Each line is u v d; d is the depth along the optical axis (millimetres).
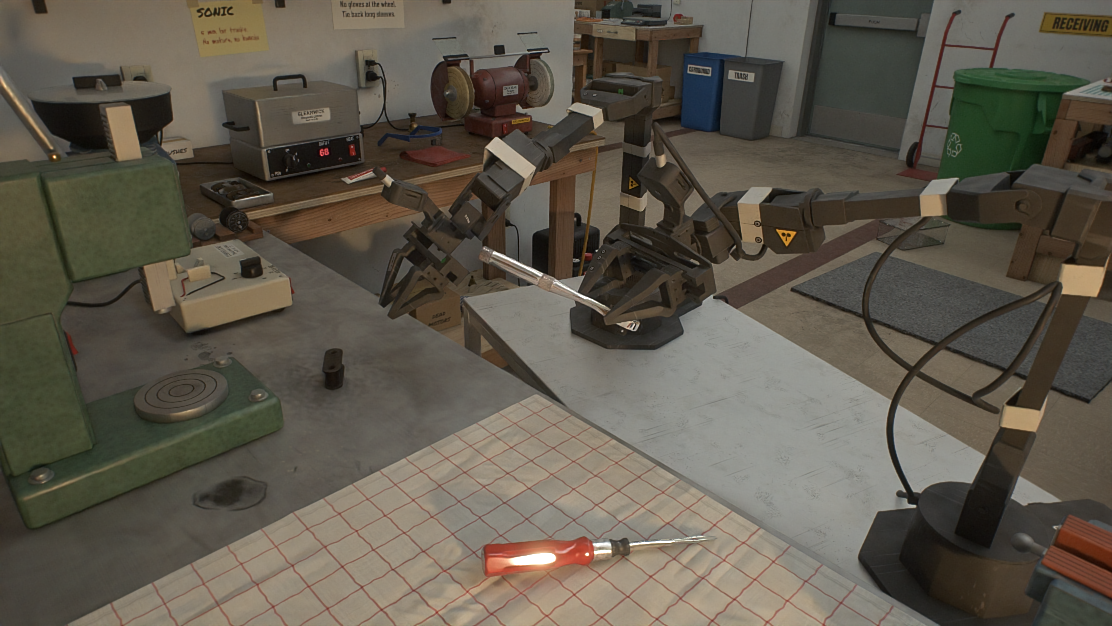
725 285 3527
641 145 1192
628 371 1195
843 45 6255
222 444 804
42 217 649
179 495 748
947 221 4498
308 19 2199
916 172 5543
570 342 1283
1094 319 3221
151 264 747
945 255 3959
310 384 947
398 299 930
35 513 690
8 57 1734
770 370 1208
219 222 1561
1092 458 2326
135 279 1241
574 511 736
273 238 1435
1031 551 637
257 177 1827
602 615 619
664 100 7043
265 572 655
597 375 1182
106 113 676
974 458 1000
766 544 700
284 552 677
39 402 693
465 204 960
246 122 1741
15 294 654
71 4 1785
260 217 1621
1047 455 2335
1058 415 2548
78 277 678
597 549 663
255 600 626
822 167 5655
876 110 6210
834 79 6394
